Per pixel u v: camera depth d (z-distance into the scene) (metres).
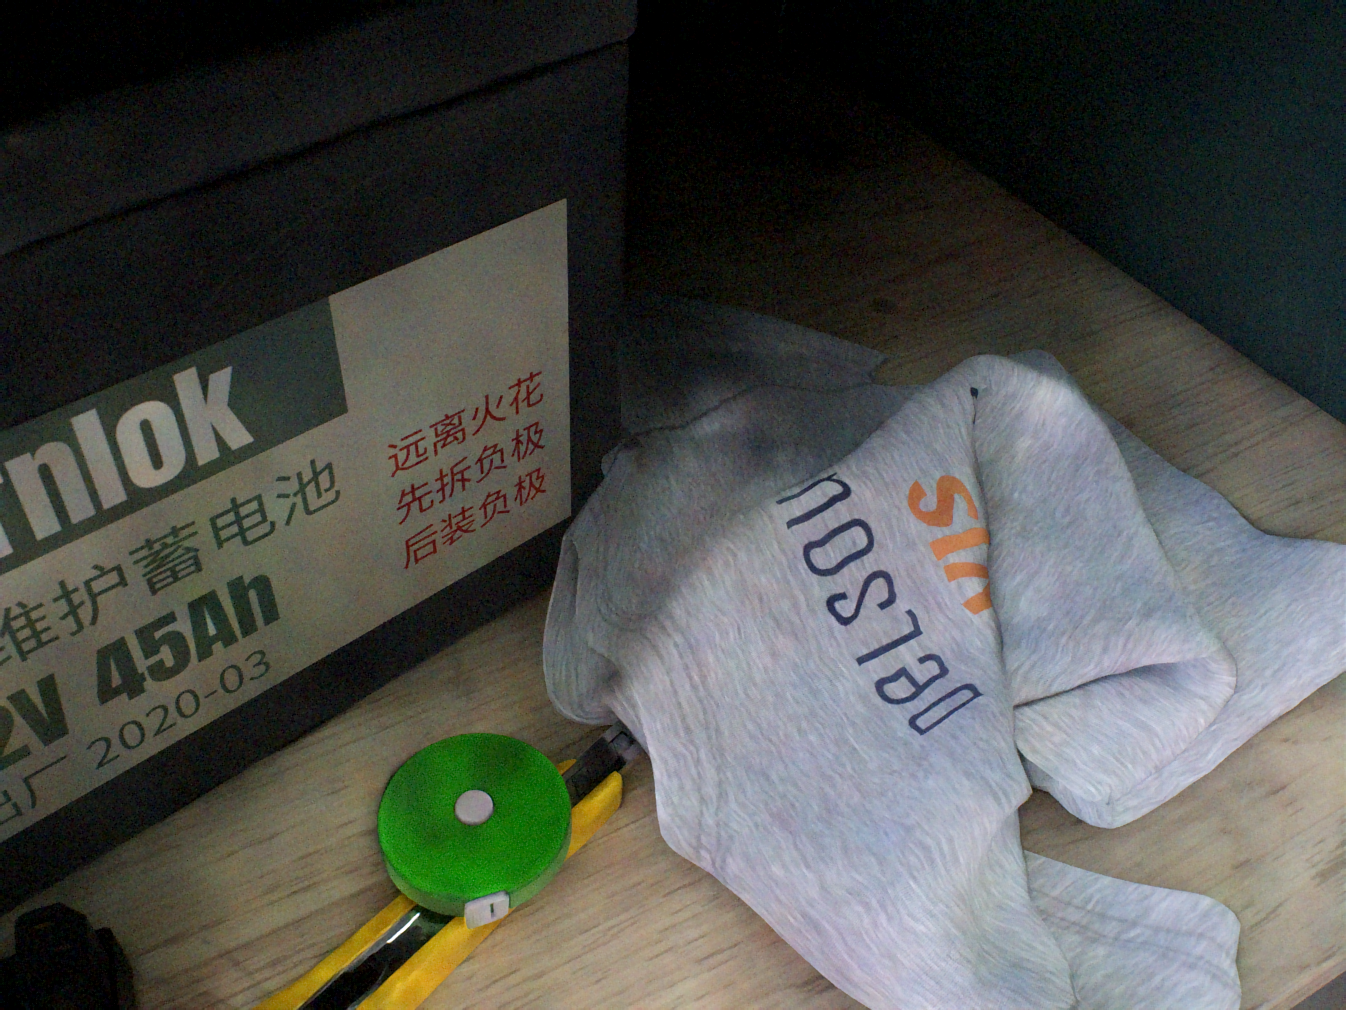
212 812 0.349
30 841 0.314
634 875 0.340
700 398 0.473
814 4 0.688
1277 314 0.498
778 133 0.629
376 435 0.317
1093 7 0.527
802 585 0.367
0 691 0.282
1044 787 0.358
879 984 0.300
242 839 0.343
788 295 0.536
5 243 0.227
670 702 0.349
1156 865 0.347
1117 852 0.350
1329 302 0.477
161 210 0.245
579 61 0.296
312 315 0.283
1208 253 0.517
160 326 0.259
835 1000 0.317
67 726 0.301
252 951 0.321
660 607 0.369
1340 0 0.435
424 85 0.269
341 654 0.356
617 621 0.395
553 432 0.365
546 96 0.295
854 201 0.592
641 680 0.350
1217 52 0.483
